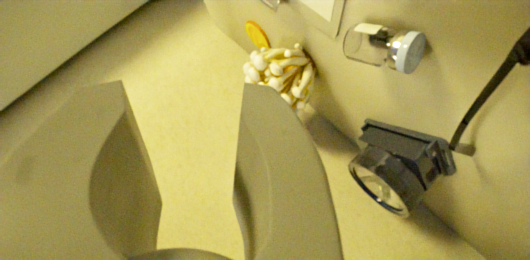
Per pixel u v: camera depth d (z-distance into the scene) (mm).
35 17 437
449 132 200
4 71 456
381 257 317
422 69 178
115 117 73
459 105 173
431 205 314
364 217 340
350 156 377
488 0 116
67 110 75
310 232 55
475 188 221
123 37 568
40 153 59
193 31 537
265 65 275
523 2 105
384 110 254
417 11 150
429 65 171
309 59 296
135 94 492
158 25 564
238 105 443
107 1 502
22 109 530
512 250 238
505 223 219
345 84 280
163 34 549
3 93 479
